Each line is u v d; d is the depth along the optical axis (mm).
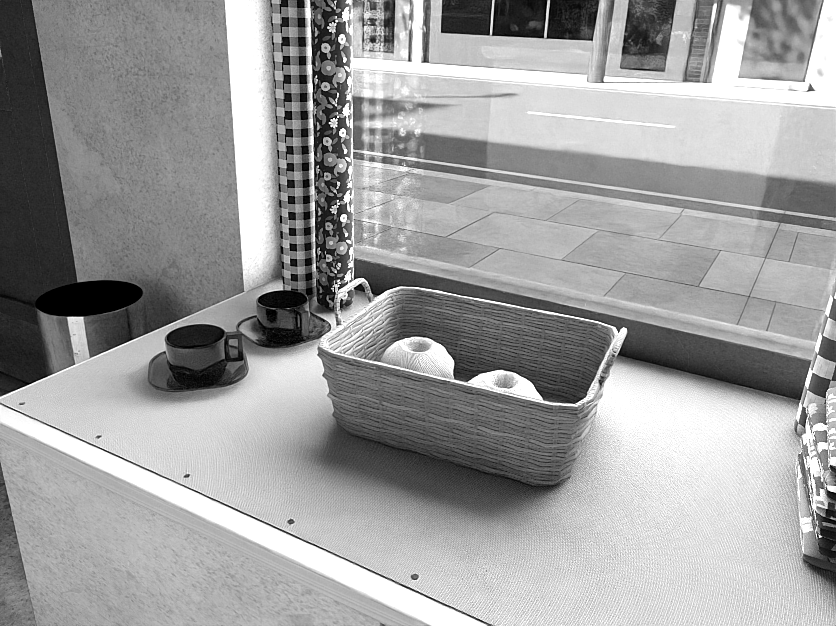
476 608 698
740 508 855
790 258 3439
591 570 751
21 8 1555
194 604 900
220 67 1296
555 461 851
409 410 900
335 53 1181
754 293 2974
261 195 1433
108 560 974
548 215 4016
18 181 1784
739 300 2895
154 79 1386
